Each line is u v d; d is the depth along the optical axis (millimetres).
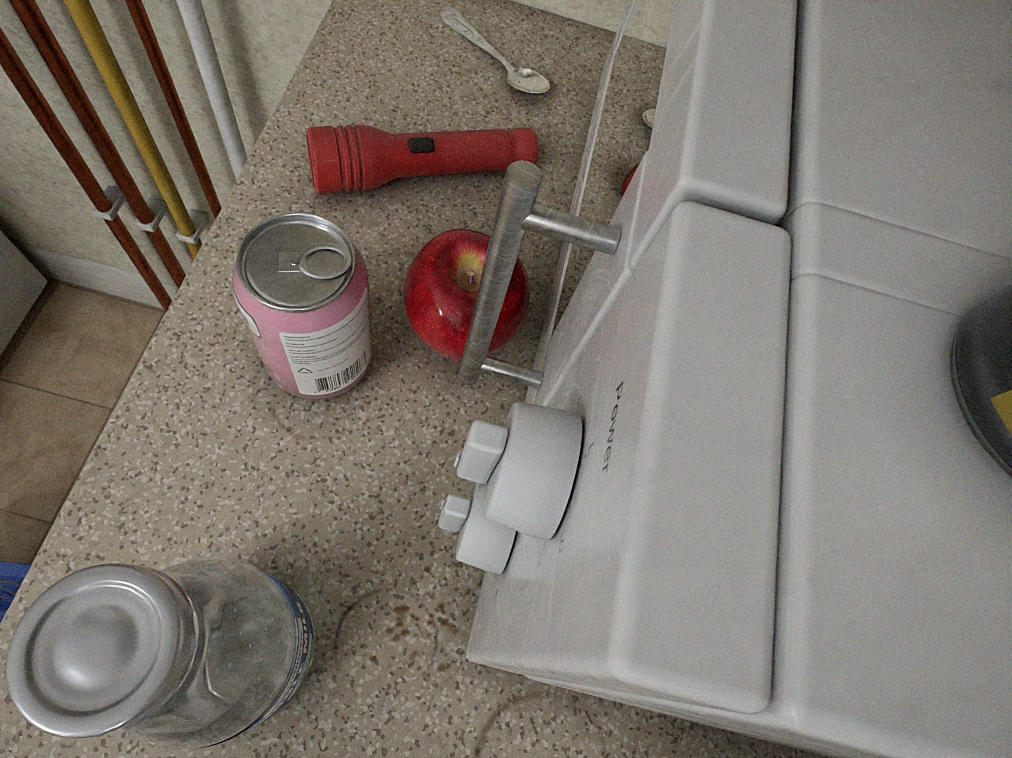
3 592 992
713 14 188
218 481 372
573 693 356
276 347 325
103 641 168
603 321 211
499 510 187
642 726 354
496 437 183
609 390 174
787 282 153
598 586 133
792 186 170
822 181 165
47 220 1151
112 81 716
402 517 380
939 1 204
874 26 194
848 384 141
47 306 1334
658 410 134
